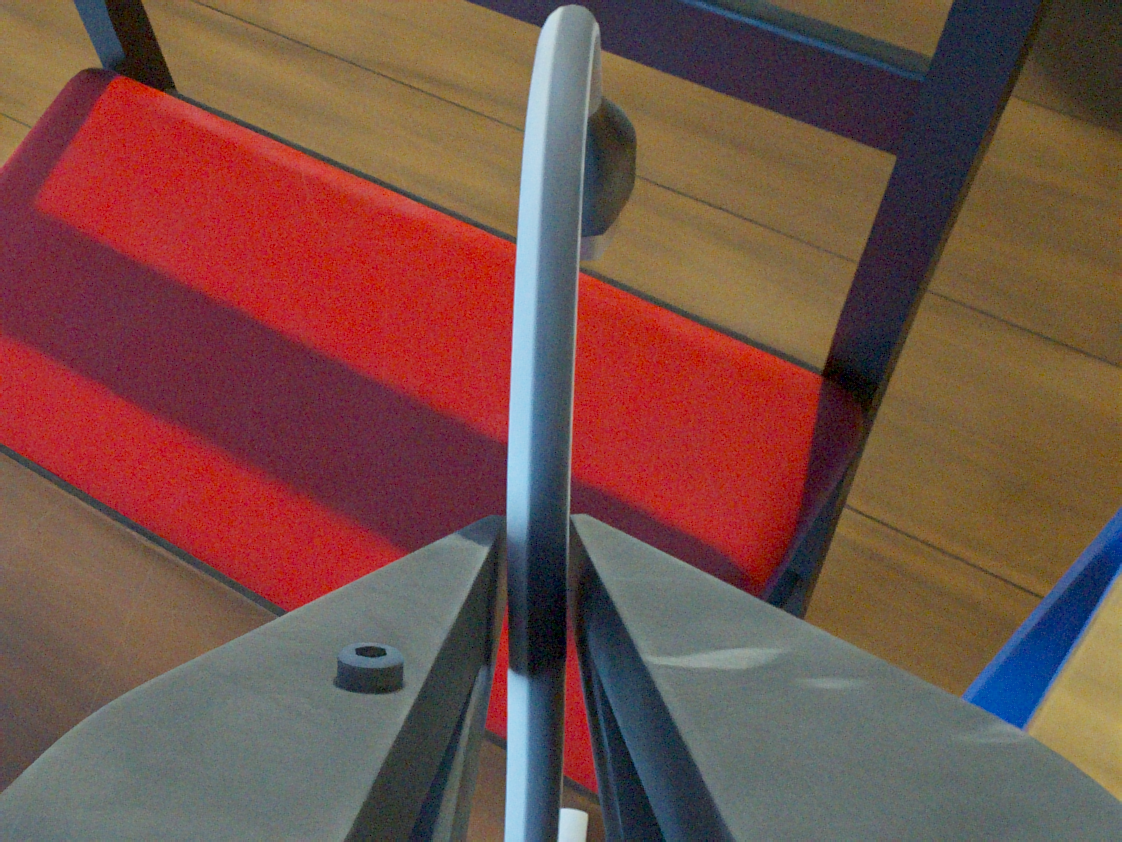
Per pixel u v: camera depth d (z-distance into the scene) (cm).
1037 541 99.7
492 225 119.2
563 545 13.0
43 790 8.2
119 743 8.8
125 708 9.4
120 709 9.3
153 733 9.0
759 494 57.3
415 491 60.8
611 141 19.5
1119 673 42.6
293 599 60.3
